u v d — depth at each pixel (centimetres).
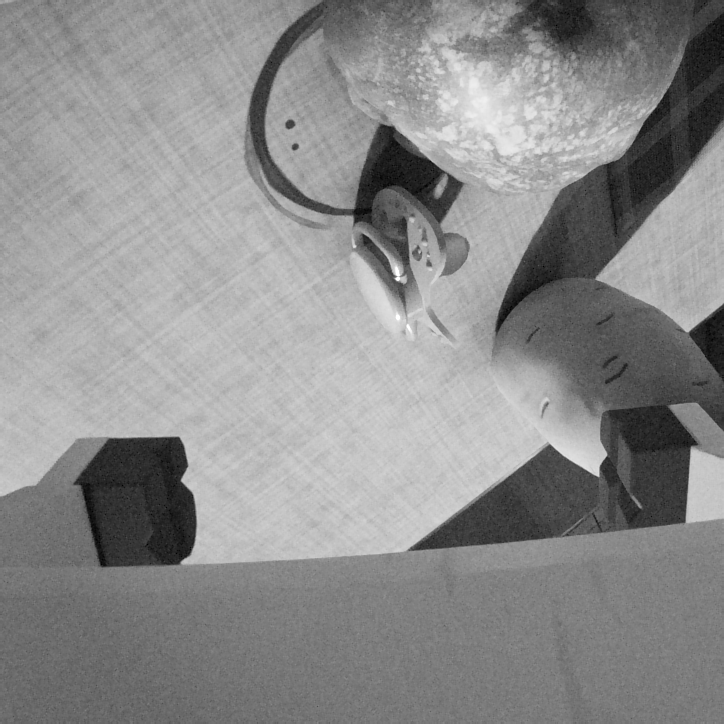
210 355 22.4
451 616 5.3
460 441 34.2
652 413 11.2
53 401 19.4
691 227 35.8
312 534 31.2
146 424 22.2
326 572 5.7
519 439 37.4
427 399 30.8
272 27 17.7
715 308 42.5
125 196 17.7
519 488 204.0
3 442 18.9
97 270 18.3
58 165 16.0
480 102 16.6
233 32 17.1
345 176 21.8
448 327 29.0
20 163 15.4
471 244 27.0
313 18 18.2
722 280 41.0
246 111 18.6
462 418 33.2
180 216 19.1
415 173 23.5
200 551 27.2
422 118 17.2
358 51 16.4
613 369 26.0
